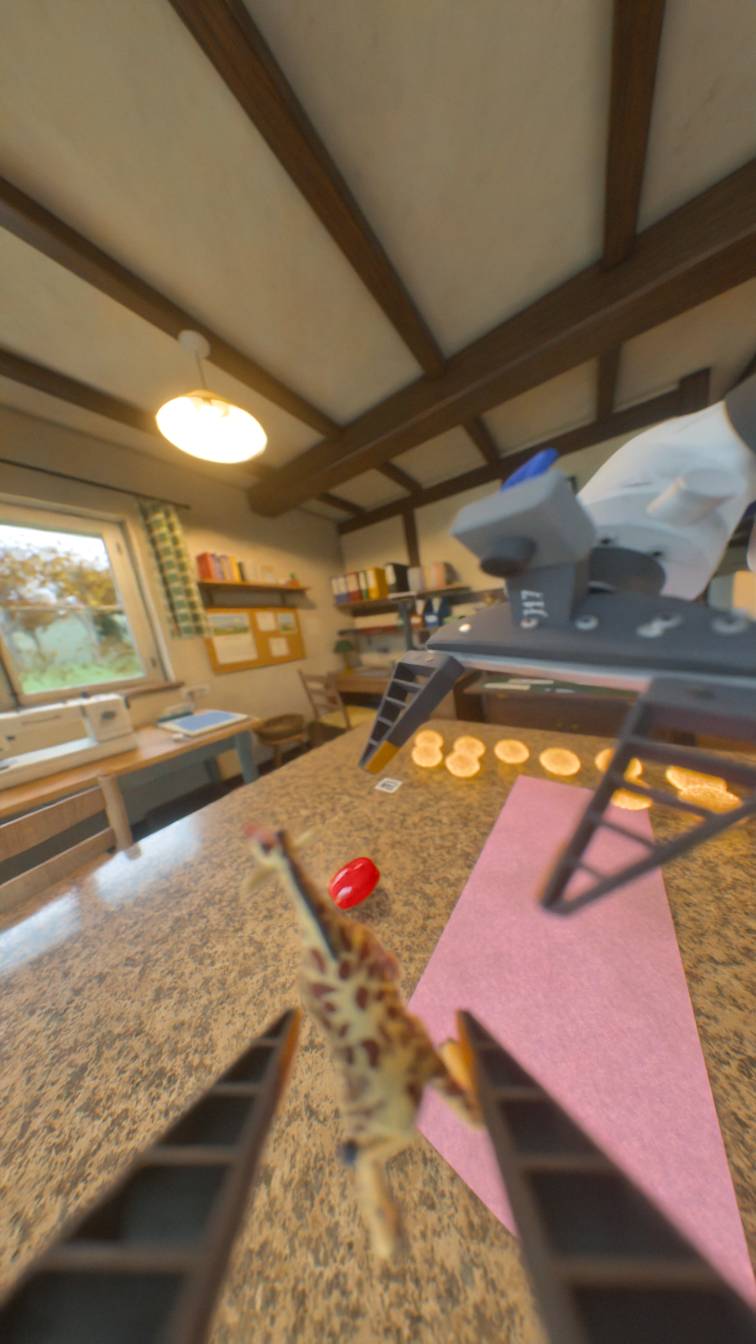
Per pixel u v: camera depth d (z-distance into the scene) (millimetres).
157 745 1173
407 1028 81
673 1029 238
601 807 78
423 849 455
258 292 899
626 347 1214
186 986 302
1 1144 214
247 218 739
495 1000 266
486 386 1155
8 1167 204
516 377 1125
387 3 500
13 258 771
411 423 1327
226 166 655
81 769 1000
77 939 363
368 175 687
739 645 77
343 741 930
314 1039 253
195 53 526
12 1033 277
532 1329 143
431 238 811
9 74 529
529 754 728
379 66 555
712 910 327
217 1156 59
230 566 1748
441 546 2278
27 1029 279
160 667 1718
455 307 996
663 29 545
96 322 938
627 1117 199
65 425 1342
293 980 298
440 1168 188
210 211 721
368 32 523
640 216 807
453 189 723
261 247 796
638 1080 214
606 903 344
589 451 1667
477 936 321
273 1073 76
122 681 1570
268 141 596
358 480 2089
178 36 510
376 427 1414
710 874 369
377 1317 149
